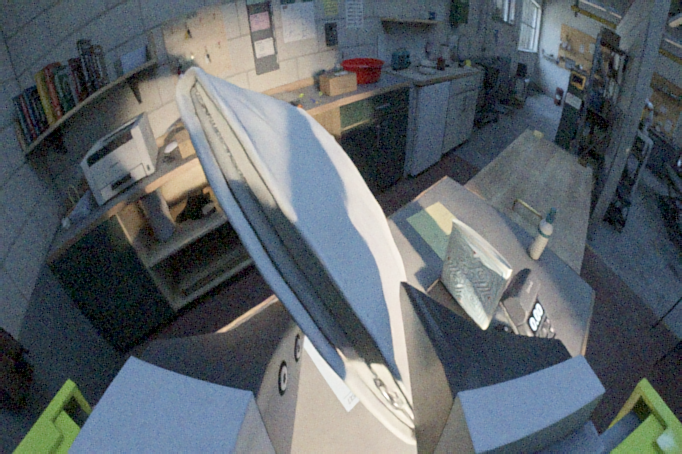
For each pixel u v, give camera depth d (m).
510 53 4.132
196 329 1.493
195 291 1.583
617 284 1.273
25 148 0.590
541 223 0.510
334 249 0.083
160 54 1.176
